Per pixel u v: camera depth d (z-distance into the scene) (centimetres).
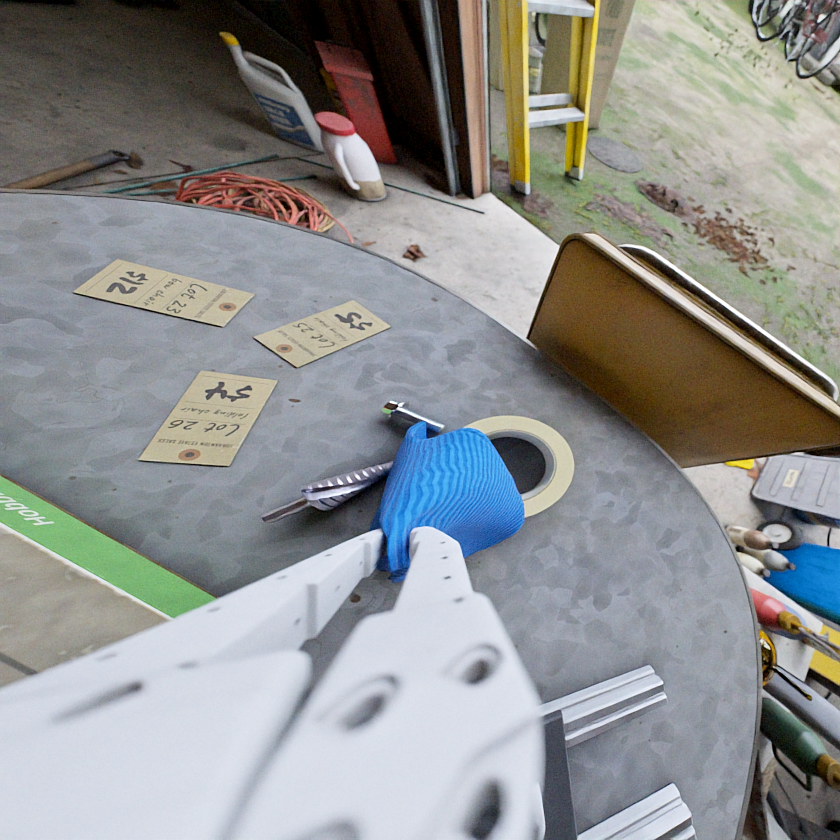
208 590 15.9
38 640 12.0
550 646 19.9
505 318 116.0
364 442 20.7
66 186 84.3
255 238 23.2
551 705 18.5
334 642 16.7
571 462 21.1
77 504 15.5
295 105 100.8
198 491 17.1
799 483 115.7
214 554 16.5
